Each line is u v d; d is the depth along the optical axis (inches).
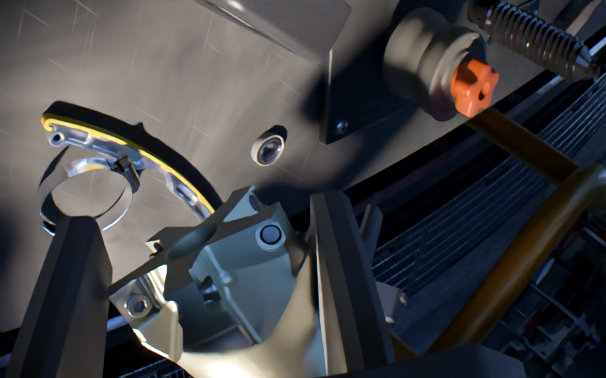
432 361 2.69
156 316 5.12
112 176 17.93
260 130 20.14
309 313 4.88
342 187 23.94
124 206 17.97
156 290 5.17
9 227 16.88
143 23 16.33
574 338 232.69
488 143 103.73
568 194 32.22
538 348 257.42
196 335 4.49
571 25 28.17
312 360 4.76
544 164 48.27
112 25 15.90
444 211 105.15
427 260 114.19
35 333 3.94
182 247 5.57
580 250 241.72
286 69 19.58
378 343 3.38
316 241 4.94
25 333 3.94
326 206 4.98
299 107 20.62
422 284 120.55
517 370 2.76
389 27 20.51
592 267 292.18
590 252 234.13
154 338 5.06
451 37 17.82
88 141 16.57
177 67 17.46
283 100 20.09
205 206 19.85
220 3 12.07
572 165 45.80
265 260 4.85
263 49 18.75
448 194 100.46
